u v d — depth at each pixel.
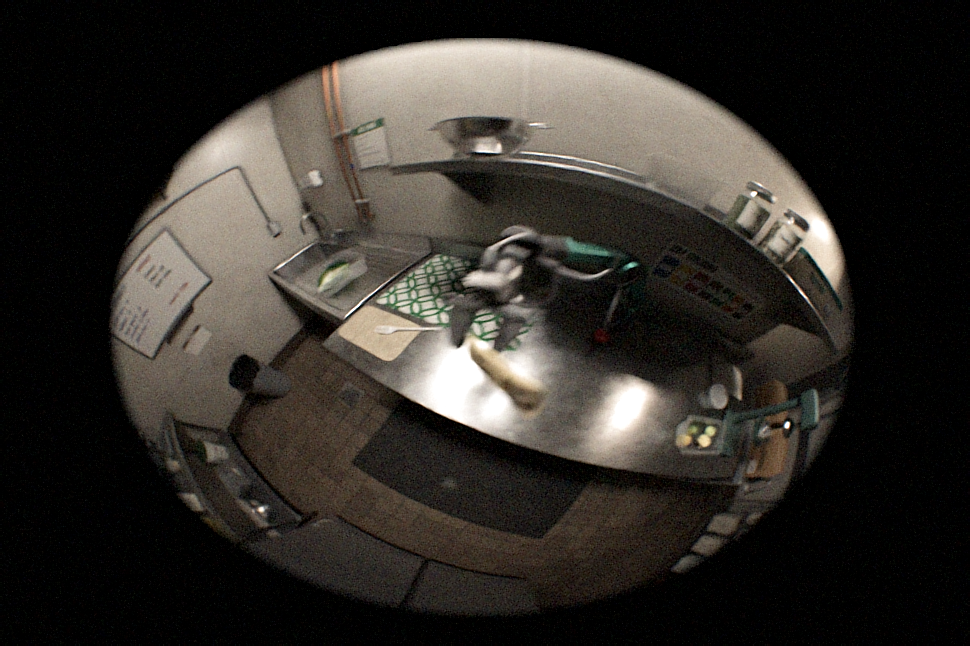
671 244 0.425
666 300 0.616
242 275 0.795
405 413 1.254
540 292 0.674
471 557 0.467
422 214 0.768
